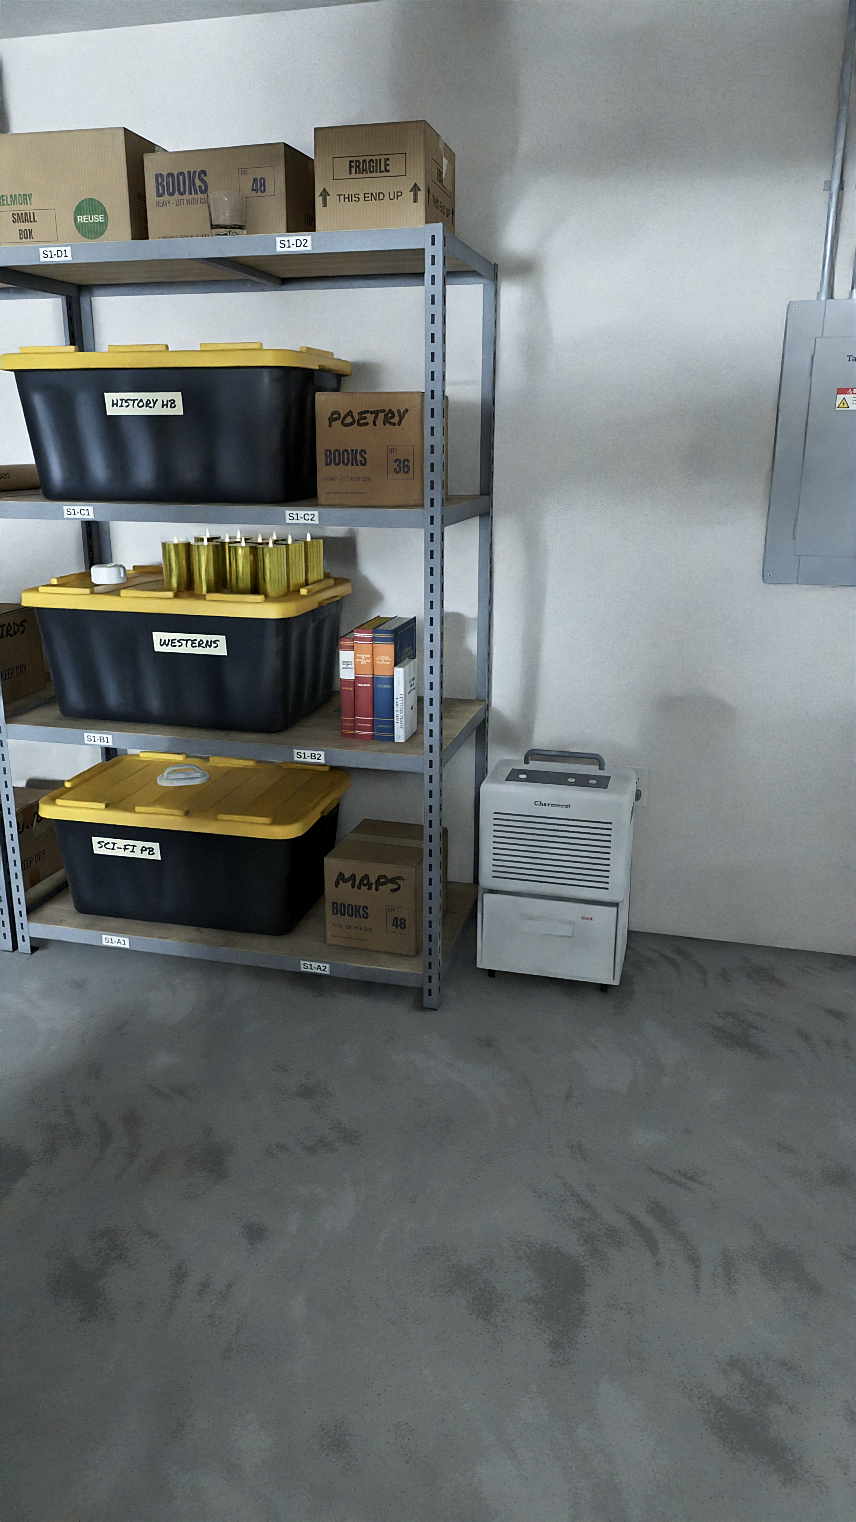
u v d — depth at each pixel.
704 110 2.592
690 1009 2.773
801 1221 2.032
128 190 2.508
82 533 3.320
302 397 2.633
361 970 2.794
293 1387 1.679
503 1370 1.710
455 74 2.710
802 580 2.710
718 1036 2.650
